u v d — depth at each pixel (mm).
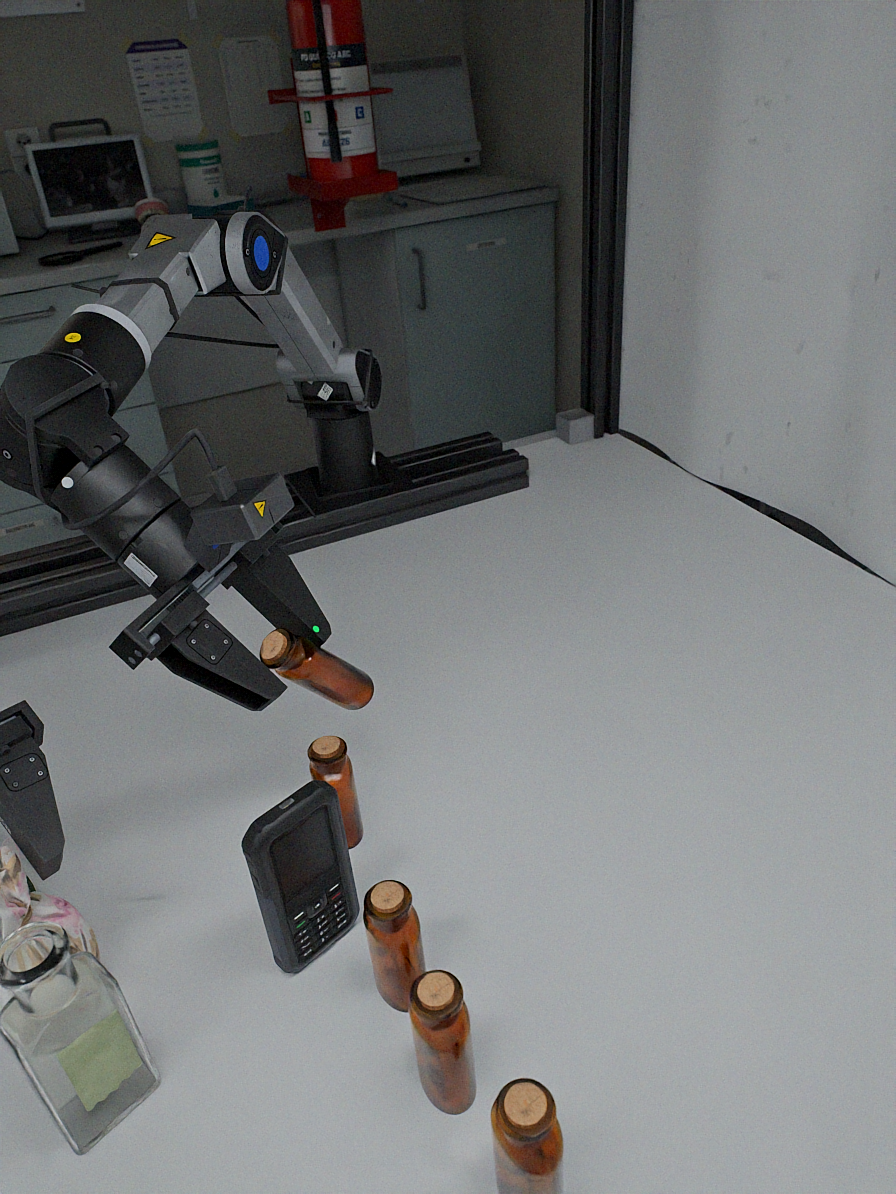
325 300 2509
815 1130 459
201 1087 502
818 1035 501
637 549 967
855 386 868
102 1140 481
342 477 1022
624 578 920
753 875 595
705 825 635
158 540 539
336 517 1015
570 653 818
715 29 881
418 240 2085
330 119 1565
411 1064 504
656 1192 440
